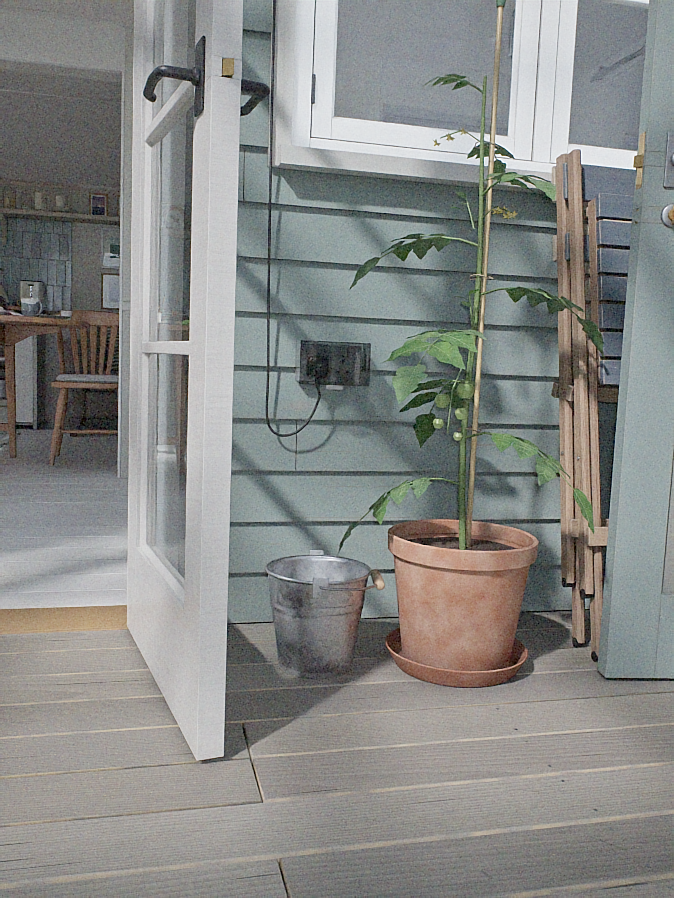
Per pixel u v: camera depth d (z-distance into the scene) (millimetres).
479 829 1070
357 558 1911
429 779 1193
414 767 1226
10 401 4381
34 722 1324
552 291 1959
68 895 909
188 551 1238
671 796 1173
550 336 1972
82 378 4181
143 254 1606
